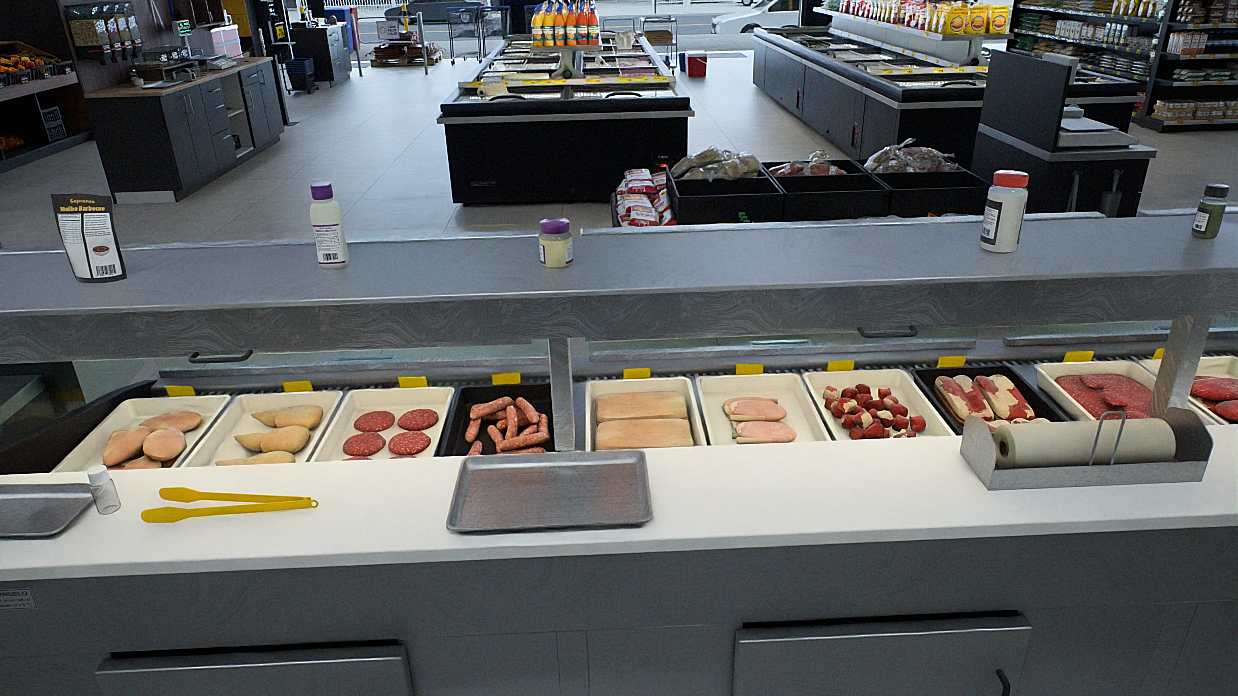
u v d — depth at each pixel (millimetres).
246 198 7057
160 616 1590
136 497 1554
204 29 8672
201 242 1783
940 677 1692
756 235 1757
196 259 1693
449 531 1441
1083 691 1784
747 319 1550
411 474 1604
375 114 10808
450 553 1406
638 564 1585
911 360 2426
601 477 1579
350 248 1737
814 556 1594
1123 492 1502
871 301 1545
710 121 9839
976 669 1686
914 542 1590
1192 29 8528
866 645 1645
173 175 6890
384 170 7893
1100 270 1524
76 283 1579
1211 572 1654
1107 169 4016
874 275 1526
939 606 1662
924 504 1482
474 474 1597
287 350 1547
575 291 1491
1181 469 1512
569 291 1490
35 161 8609
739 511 1475
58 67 9005
